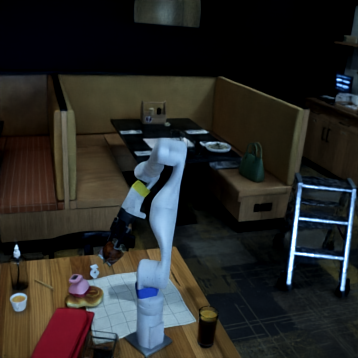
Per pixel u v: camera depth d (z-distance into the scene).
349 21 5.676
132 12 4.847
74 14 4.675
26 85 4.703
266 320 2.837
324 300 3.071
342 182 3.204
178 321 1.678
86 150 4.565
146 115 4.490
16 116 4.793
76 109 4.962
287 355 2.541
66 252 3.481
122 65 5.040
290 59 5.641
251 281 3.254
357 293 3.169
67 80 4.816
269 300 3.043
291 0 5.340
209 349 1.544
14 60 4.669
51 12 4.598
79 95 4.911
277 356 2.530
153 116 4.512
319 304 3.025
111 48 4.930
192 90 5.288
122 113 5.142
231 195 4.024
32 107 4.808
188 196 4.688
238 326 2.768
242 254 3.617
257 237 3.910
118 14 4.811
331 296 3.121
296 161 3.855
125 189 3.654
